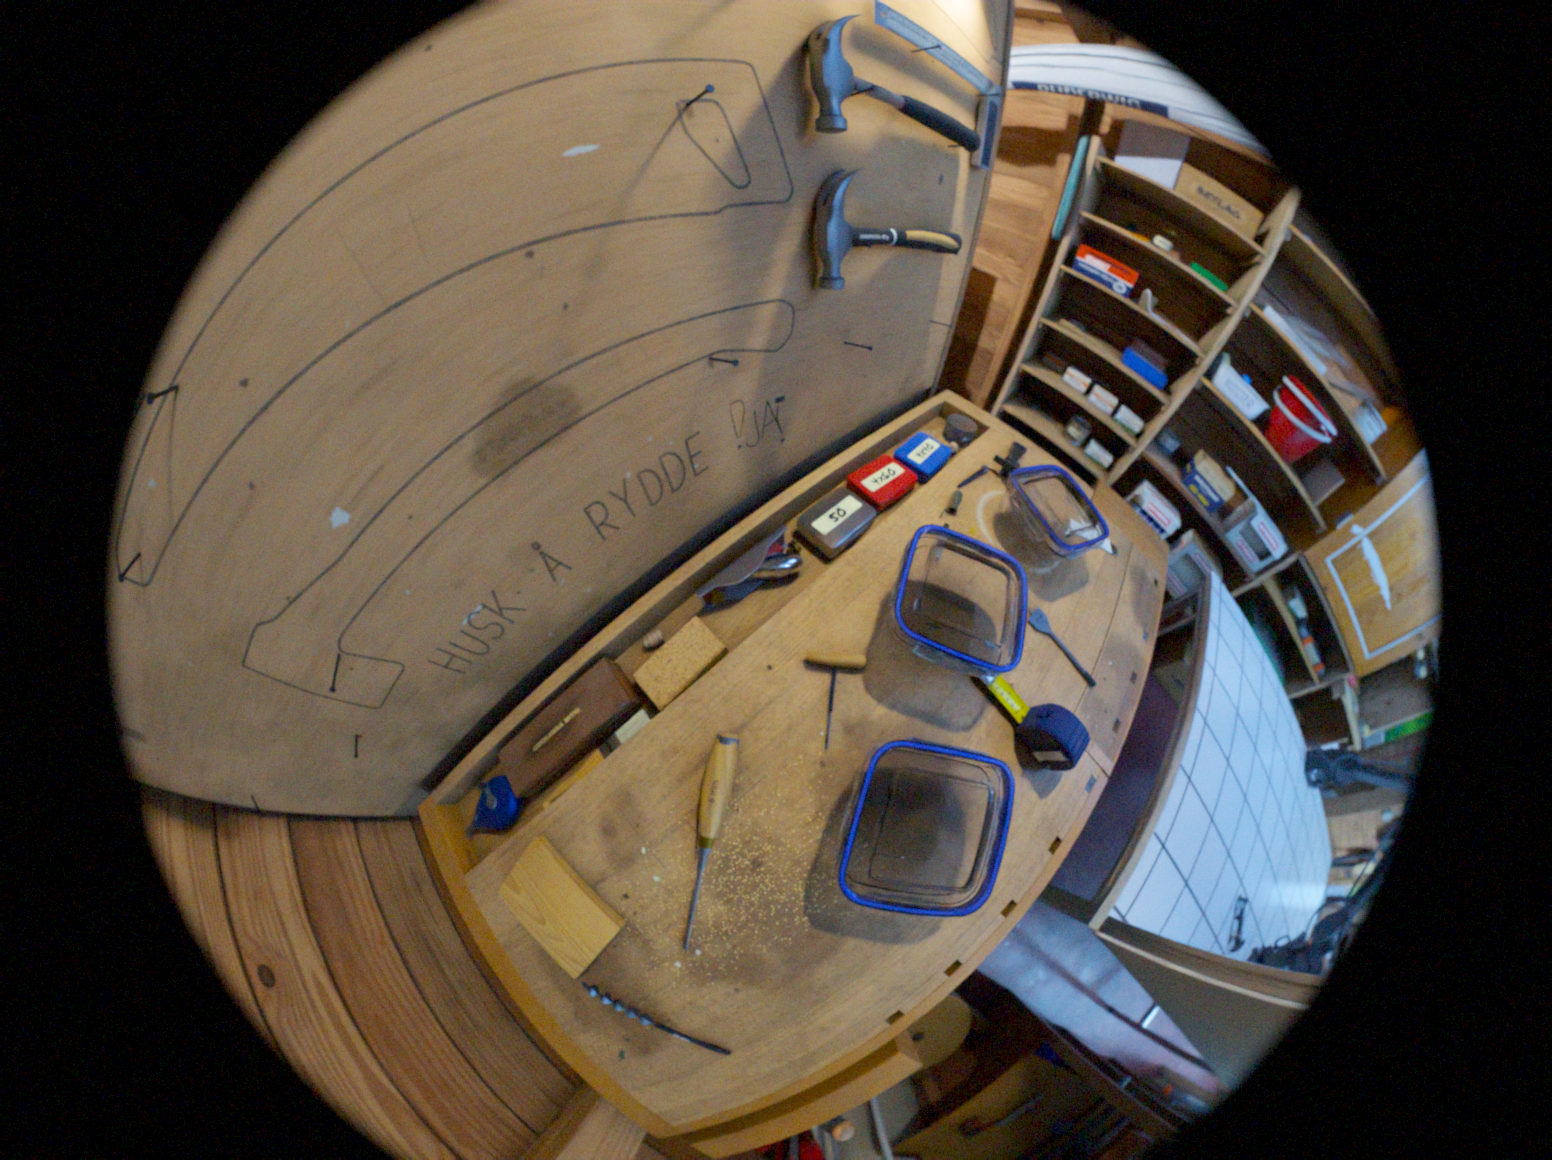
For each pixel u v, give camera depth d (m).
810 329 0.314
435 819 0.284
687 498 0.394
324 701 0.142
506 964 0.201
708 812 0.281
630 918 0.251
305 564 0.097
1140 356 0.514
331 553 0.115
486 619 0.280
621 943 0.236
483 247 0.084
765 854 0.284
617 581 0.405
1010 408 1.006
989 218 0.647
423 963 0.147
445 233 0.061
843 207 0.195
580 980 0.206
